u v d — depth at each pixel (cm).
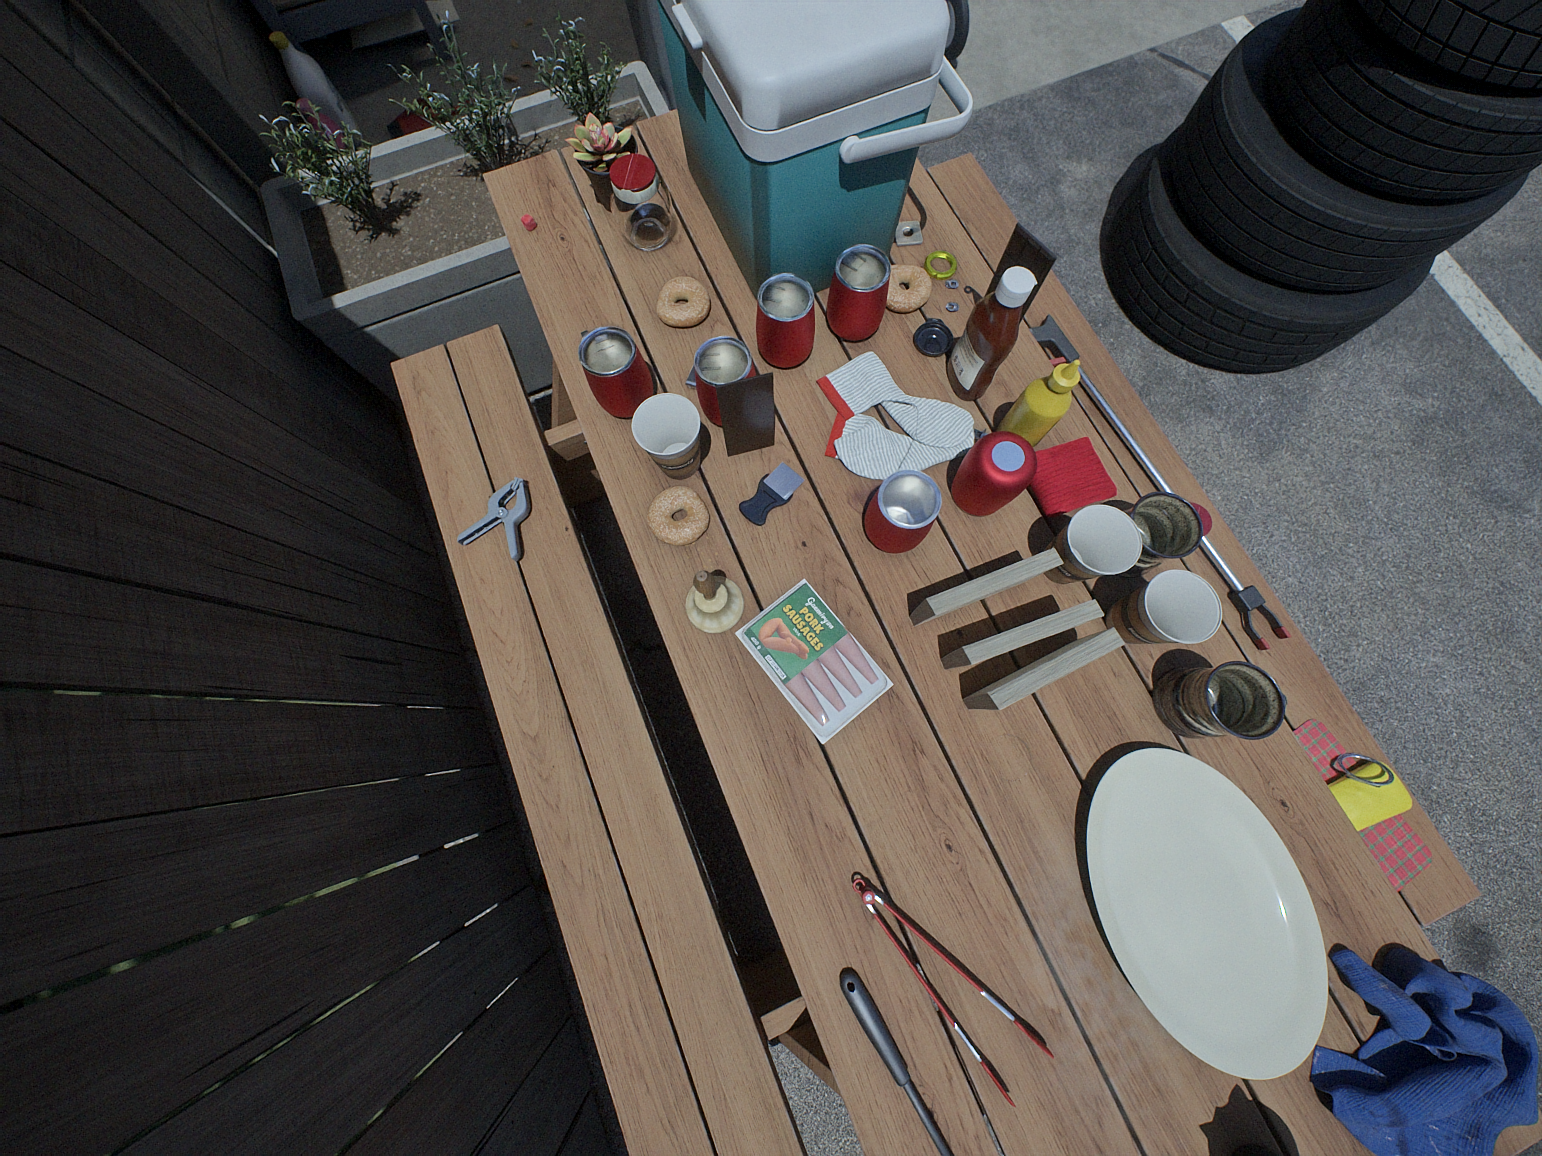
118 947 56.1
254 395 110.5
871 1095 64.3
